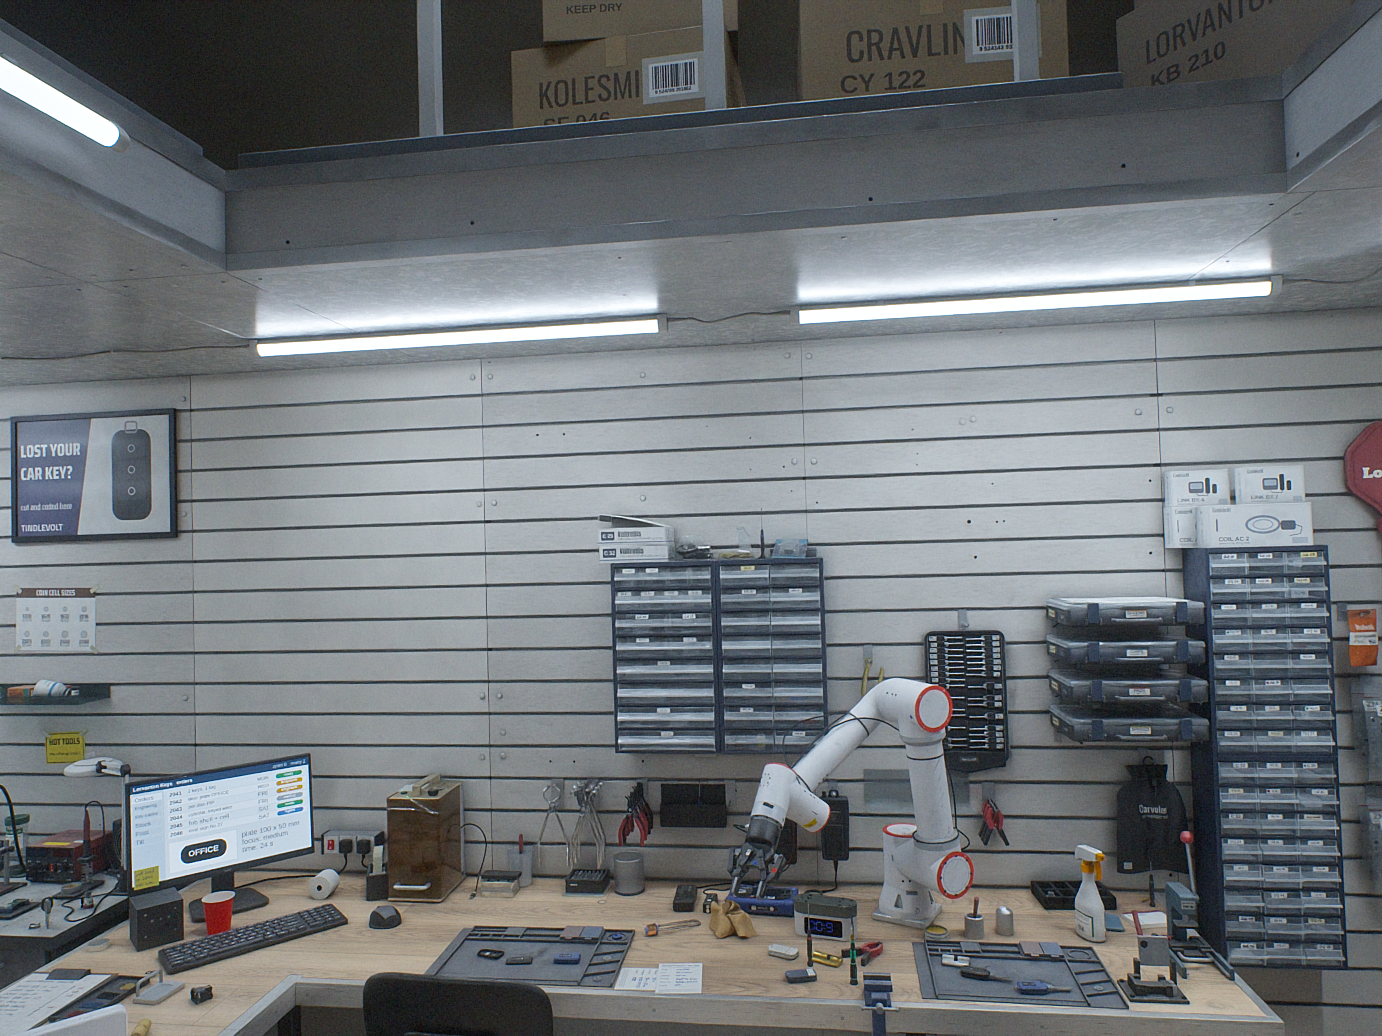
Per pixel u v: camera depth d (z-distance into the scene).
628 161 1.807
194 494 3.023
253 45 3.051
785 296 2.251
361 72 2.995
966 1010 1.979
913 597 2.696
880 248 1.896
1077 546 2.635
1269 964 2.405
